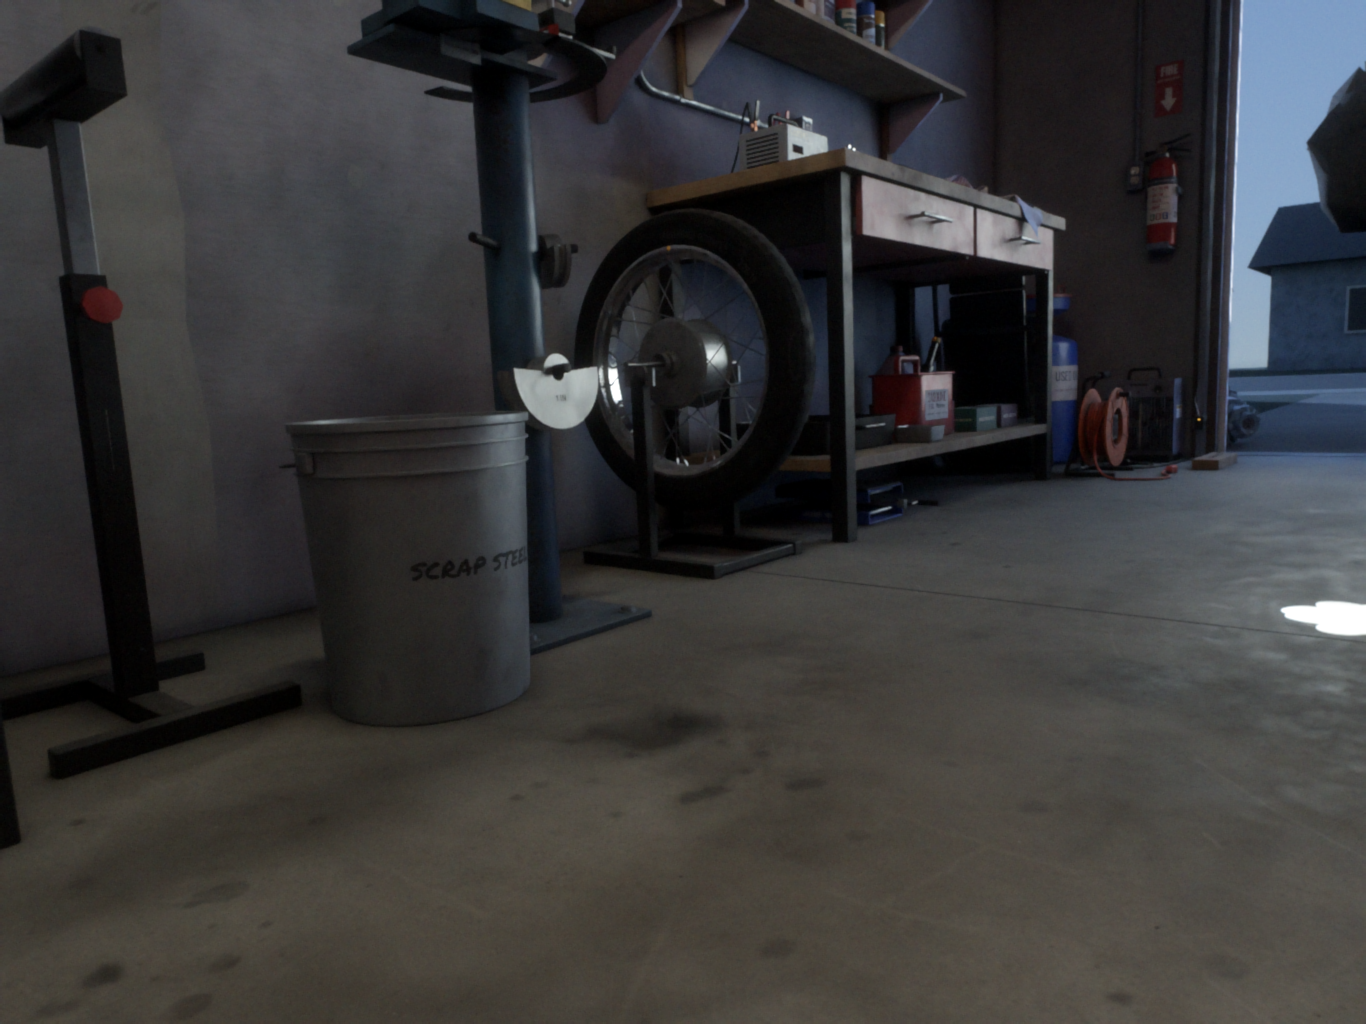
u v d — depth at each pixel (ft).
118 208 4.899
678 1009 1.937
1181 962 2.015
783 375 6.055
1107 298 13.007
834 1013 1.903
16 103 3.733
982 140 13.355
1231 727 3.289
